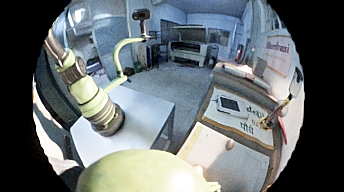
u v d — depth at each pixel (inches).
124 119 12.41
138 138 10.06
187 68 110.50
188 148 7.12
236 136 8.40
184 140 9.09
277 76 9.98
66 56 2.73
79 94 5.55
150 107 14.83
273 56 10.98
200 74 94.74
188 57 115.74
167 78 85.38
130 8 52.23
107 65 77.21
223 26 103.48
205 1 58.40
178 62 129.26
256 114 10.55
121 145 8.93
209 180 4.19
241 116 10.27
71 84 4.83
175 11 103.14
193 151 6.83
